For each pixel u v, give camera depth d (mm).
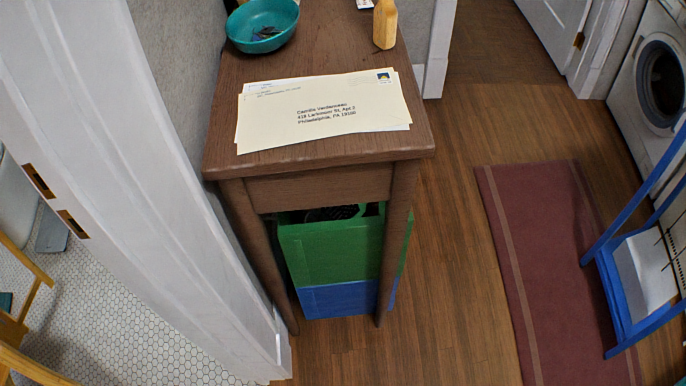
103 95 229
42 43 156
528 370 1019
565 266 1197
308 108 500
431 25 1345
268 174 510
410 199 586
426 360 1069
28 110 188
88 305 1125
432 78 1525
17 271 1164
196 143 498
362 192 567
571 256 1216
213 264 492
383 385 1035
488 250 1249
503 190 1365
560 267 1196
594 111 1620
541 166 1422
